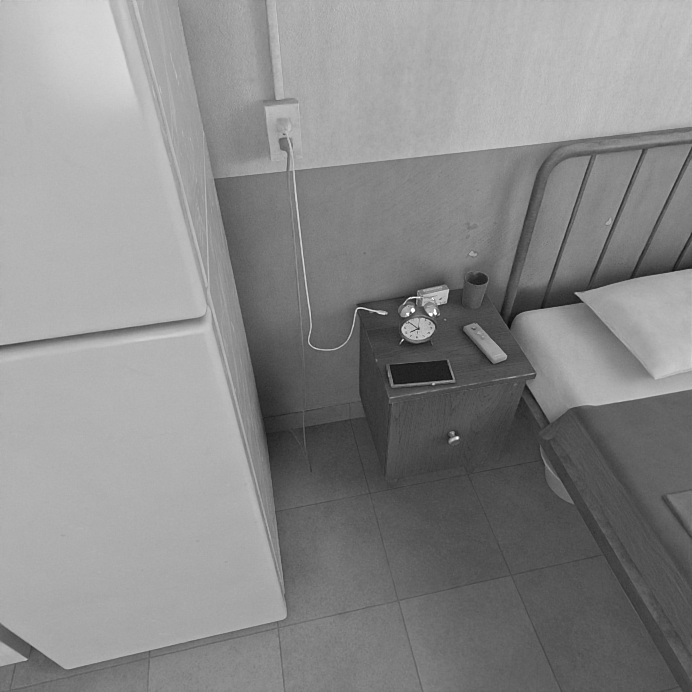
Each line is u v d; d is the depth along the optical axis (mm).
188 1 927
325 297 1459
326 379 1700
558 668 1304
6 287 535
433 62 1083
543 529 1561
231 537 991
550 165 1233
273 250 1317
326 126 1129
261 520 981
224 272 991
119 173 478
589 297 1457
